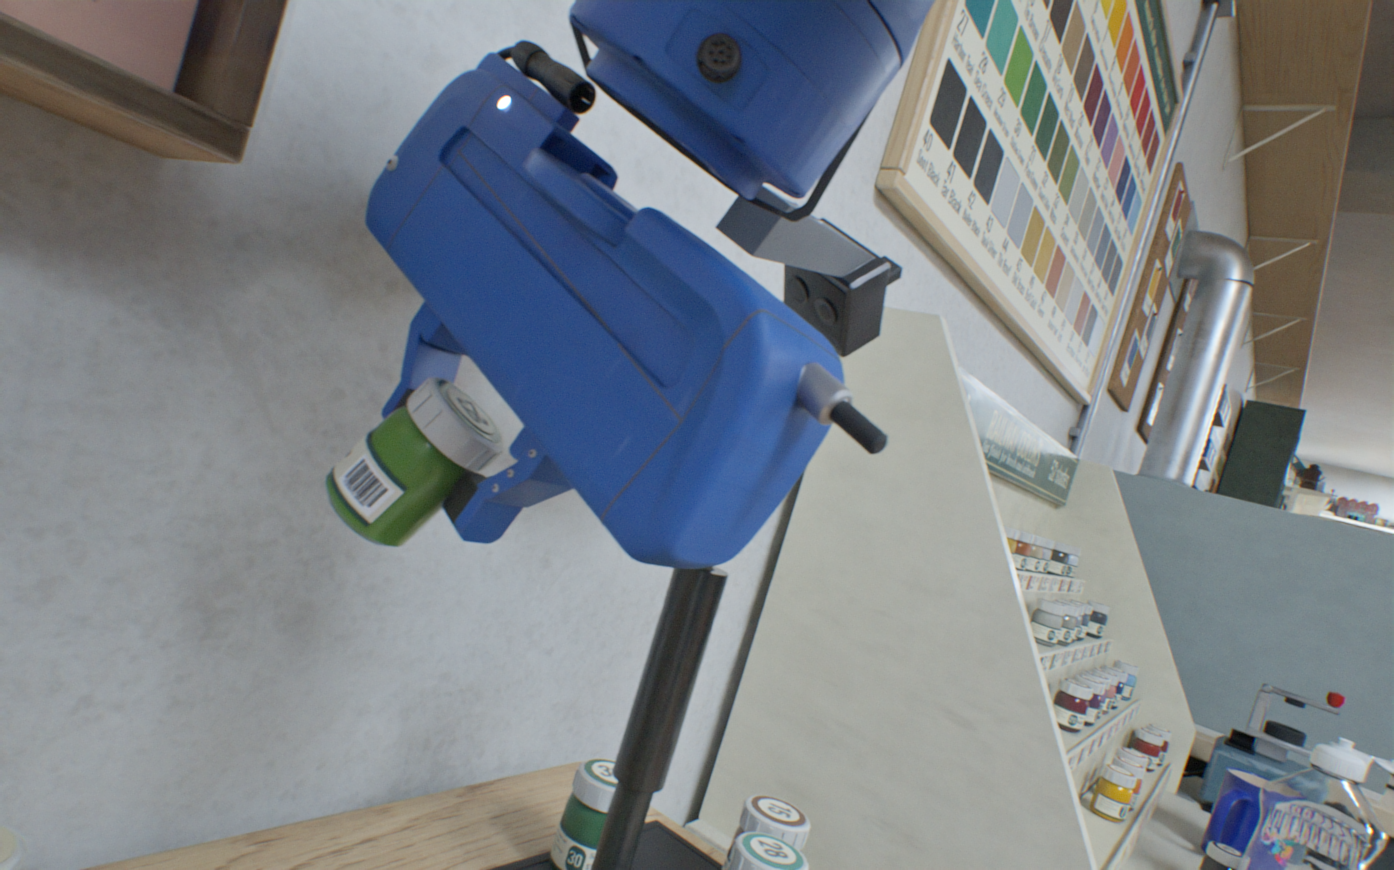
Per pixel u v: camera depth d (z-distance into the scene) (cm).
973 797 55.8
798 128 22.2
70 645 30.0
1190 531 143.6
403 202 29.7
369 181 34.4
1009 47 78.0
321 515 36.5
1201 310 170.8
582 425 22.9
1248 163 215.5
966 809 55.9
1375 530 784.5
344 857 35.9
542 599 48.9
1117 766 88.9
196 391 31.2
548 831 43.1
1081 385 132.3
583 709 54.6
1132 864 85.5
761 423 20.3
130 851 33.6
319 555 36.9
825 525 65.1
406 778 44.2
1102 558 128.4
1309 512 728.6
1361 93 238.2
